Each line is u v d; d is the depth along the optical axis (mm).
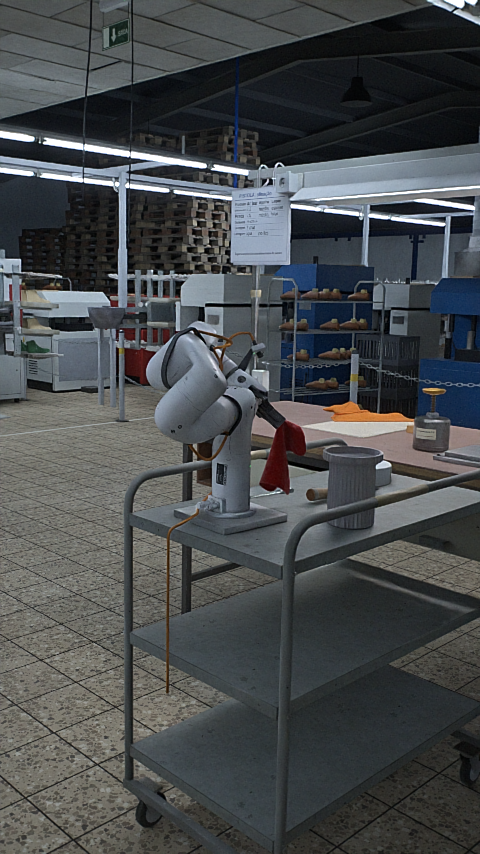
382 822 2302
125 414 9457
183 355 1740
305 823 1899
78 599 3884
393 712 2390
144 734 2729
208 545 1874
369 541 1924
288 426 2062
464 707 2427
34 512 5342
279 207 3311
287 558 1695
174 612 3753
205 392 1669
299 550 1815
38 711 2861
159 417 1700
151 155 8670
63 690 3013
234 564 3753
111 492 5896
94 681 3086
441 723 2335
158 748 2180
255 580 4184
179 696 2986
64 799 2376
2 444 7561
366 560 4528
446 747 2687
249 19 6798
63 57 8027
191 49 7672
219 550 1848
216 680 1904
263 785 2027
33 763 2551
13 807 2335
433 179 2759
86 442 7738
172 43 7496
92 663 3232
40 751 2617
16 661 3236
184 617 2240
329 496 2007
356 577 2578
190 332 1777
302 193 3152
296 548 1701
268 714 1789
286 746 1768
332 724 2317
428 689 2532
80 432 8253
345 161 3072
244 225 3462
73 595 3933
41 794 2397
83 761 2567
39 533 4896
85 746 2651
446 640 3511
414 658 3333
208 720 2325
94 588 4029
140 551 4603
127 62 8128
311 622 2224
